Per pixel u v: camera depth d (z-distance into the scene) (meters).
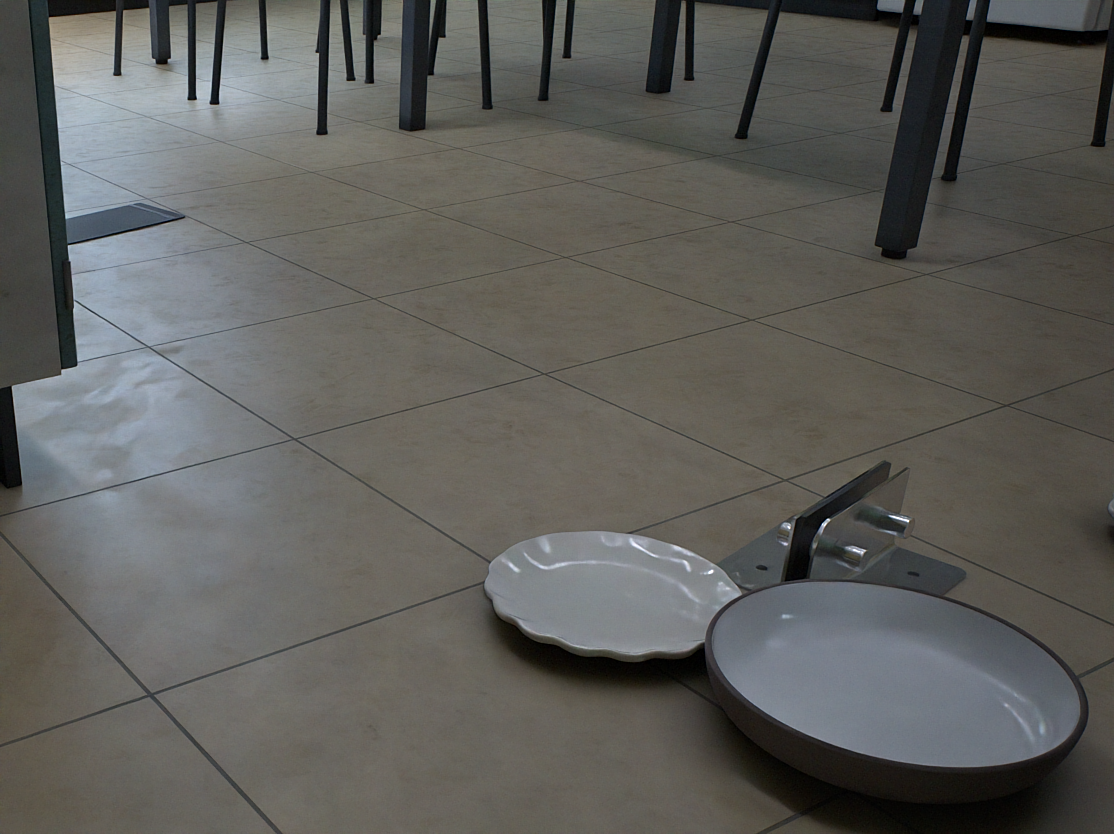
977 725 0.885
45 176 1.172
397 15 4.326
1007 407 1.379
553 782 0.863
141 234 2.064
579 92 3.025
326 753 0.897
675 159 2.412
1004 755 0.856
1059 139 2.468
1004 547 1.120
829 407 1.392
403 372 1.515
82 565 1.137
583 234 1.995
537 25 4.024
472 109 2.883
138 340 1.635
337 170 2.409
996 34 3.615
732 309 1.675
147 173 2.430
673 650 0.956
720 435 1.337
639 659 0.947
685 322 1.637
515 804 0.845
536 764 0.880
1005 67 3.158
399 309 1.711
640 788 0.856
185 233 2.062
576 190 2.232
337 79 3.270
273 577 1.109
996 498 1.199
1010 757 0.854
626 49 3.563
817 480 1.242
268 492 1.251
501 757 0.888
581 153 2.476
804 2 4.075
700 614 1.013
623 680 0.963
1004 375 1.457
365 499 1.233
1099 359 1.491
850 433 1.333
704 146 2.499
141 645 1.022
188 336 1.643
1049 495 1.202
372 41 3.153
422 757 0.890
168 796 0.862
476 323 1.656
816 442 1.316
